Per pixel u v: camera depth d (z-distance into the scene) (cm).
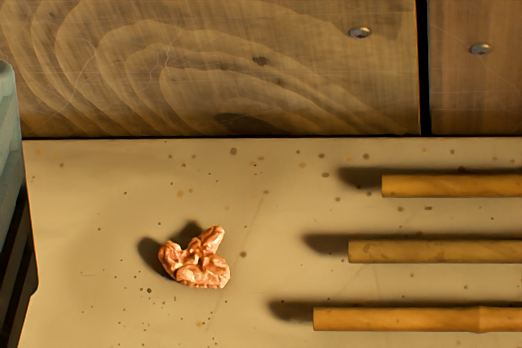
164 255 51.4
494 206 51.4
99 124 53.9
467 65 47.6
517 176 50.2
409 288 50.6
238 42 46.9
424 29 48.6
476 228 51.2
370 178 52.5
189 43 47.1
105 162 54.1
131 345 51.1
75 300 52.0
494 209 51.4
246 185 53.0
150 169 53.7
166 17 45.4
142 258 52.3
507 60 47.0
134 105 52.1
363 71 48.5
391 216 51.8
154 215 53.0
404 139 52.9
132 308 51.6
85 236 53.0
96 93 51.2
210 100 51.4
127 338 51.2
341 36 46.1
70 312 51.9
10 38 47.3
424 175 50.8
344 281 51.0
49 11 45.3
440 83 49.0
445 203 51.7
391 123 52.6
